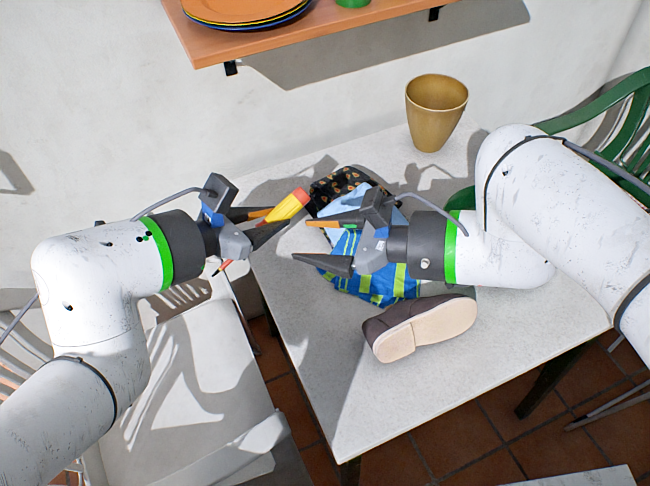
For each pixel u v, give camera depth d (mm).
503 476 1405
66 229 1134
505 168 522
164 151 1094
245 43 736
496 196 531
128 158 1067
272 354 1670
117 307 561
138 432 1120
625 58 1519
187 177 1175
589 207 443
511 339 895
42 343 1060
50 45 837
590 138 1761
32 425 449
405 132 1271
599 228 431
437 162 1196
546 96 1541
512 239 570
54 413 471
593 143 1756
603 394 1544
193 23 781
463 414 1521
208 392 1176
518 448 1452
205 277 1480
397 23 1107
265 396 1180
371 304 952
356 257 690
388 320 856
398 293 957
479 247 619
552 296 949
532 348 882
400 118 1336
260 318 1760
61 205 1081
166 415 1144
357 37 1090
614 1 1353
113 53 892
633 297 389
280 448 961
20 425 443
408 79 1245
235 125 1124
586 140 1781
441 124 1108
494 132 552
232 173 1226
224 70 1012
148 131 1040
